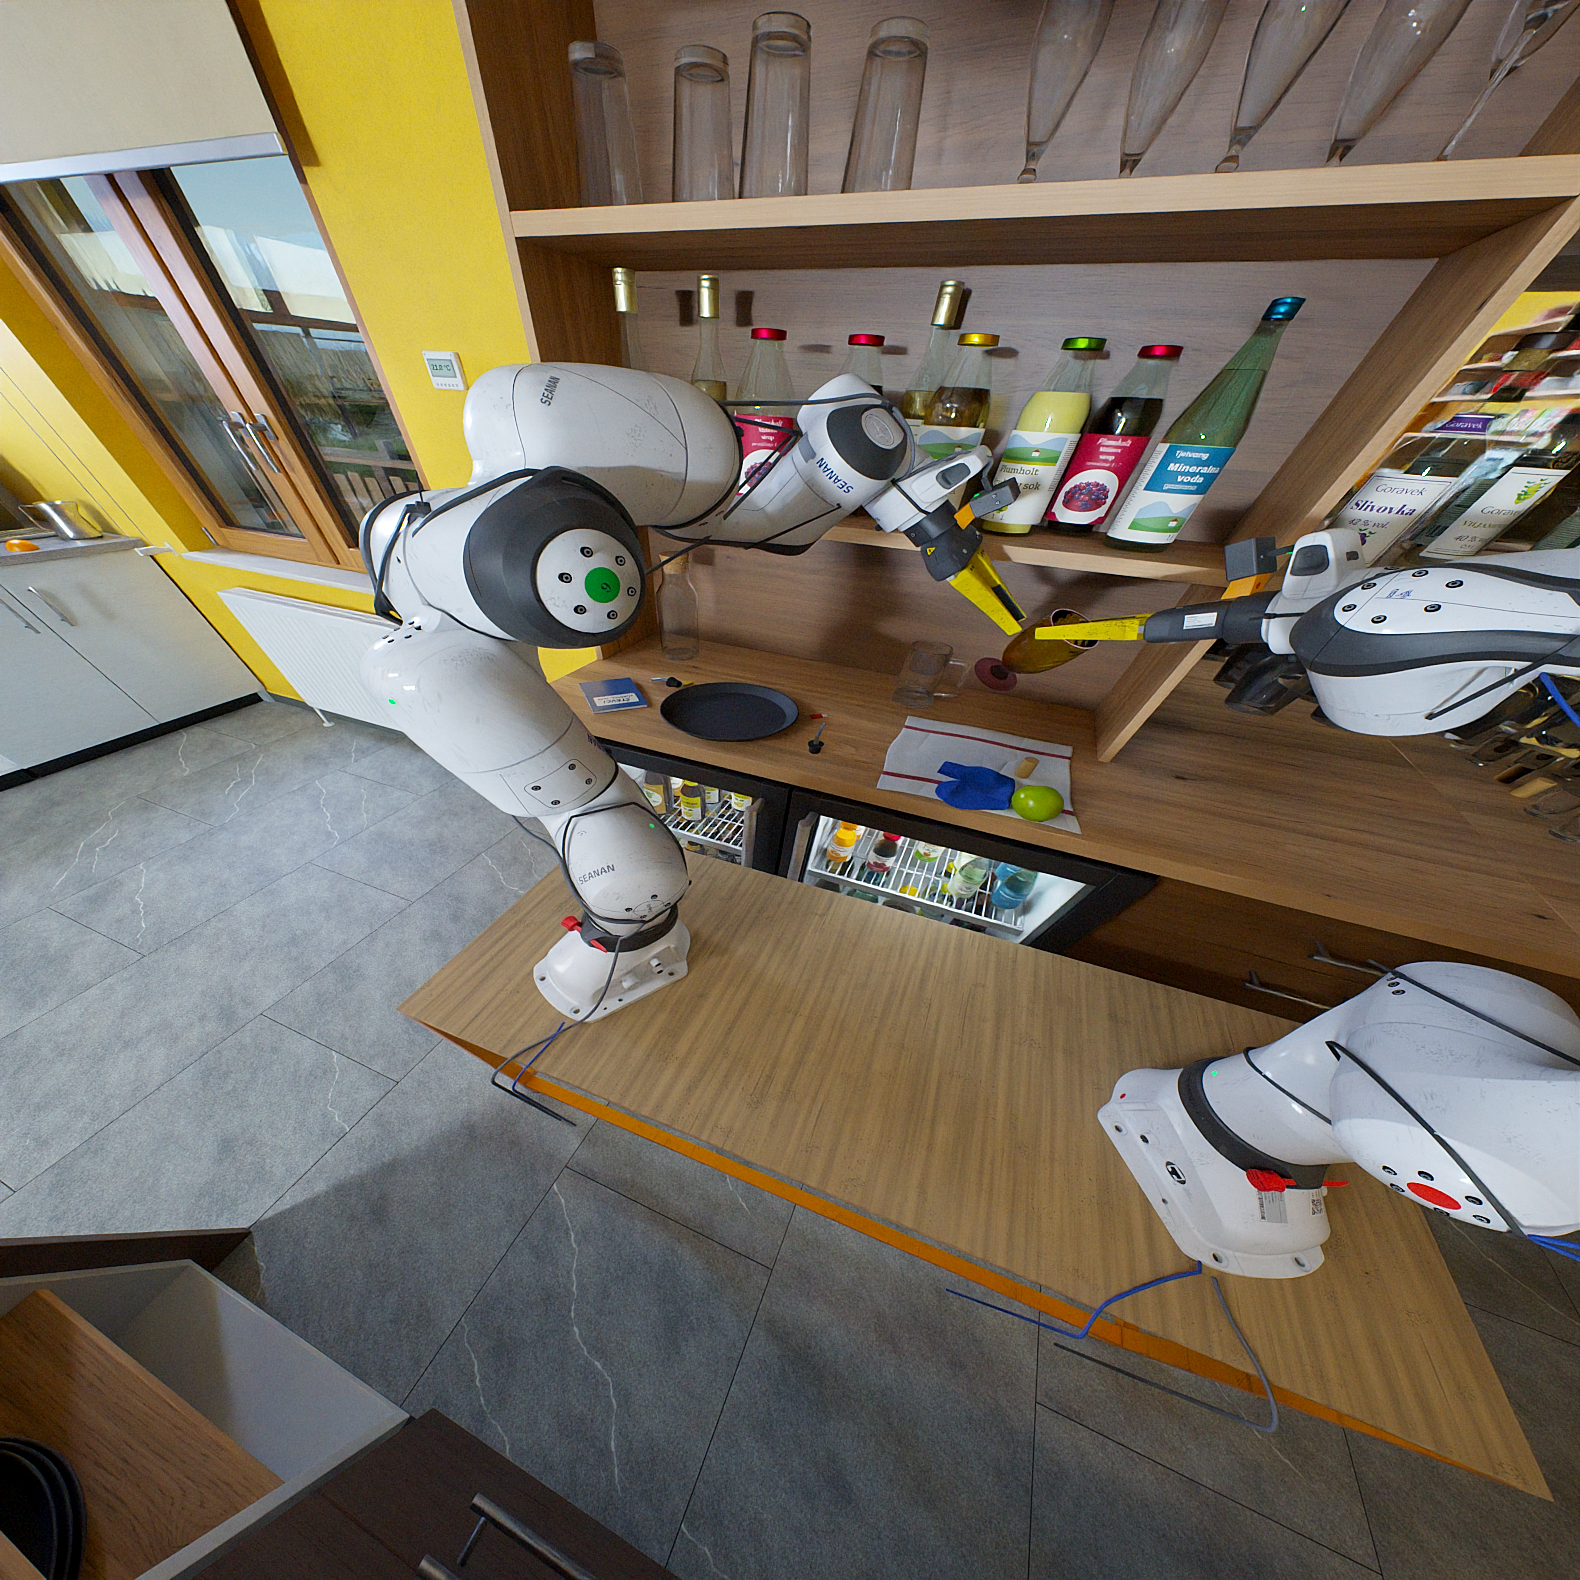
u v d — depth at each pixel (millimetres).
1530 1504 780
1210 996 954
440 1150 1083
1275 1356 468
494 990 720
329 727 2386
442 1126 1119
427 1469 631
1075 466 763
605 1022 690
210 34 769
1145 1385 861
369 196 894
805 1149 582
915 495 568
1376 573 424
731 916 841
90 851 1712
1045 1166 579
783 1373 854
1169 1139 556
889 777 871
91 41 826
